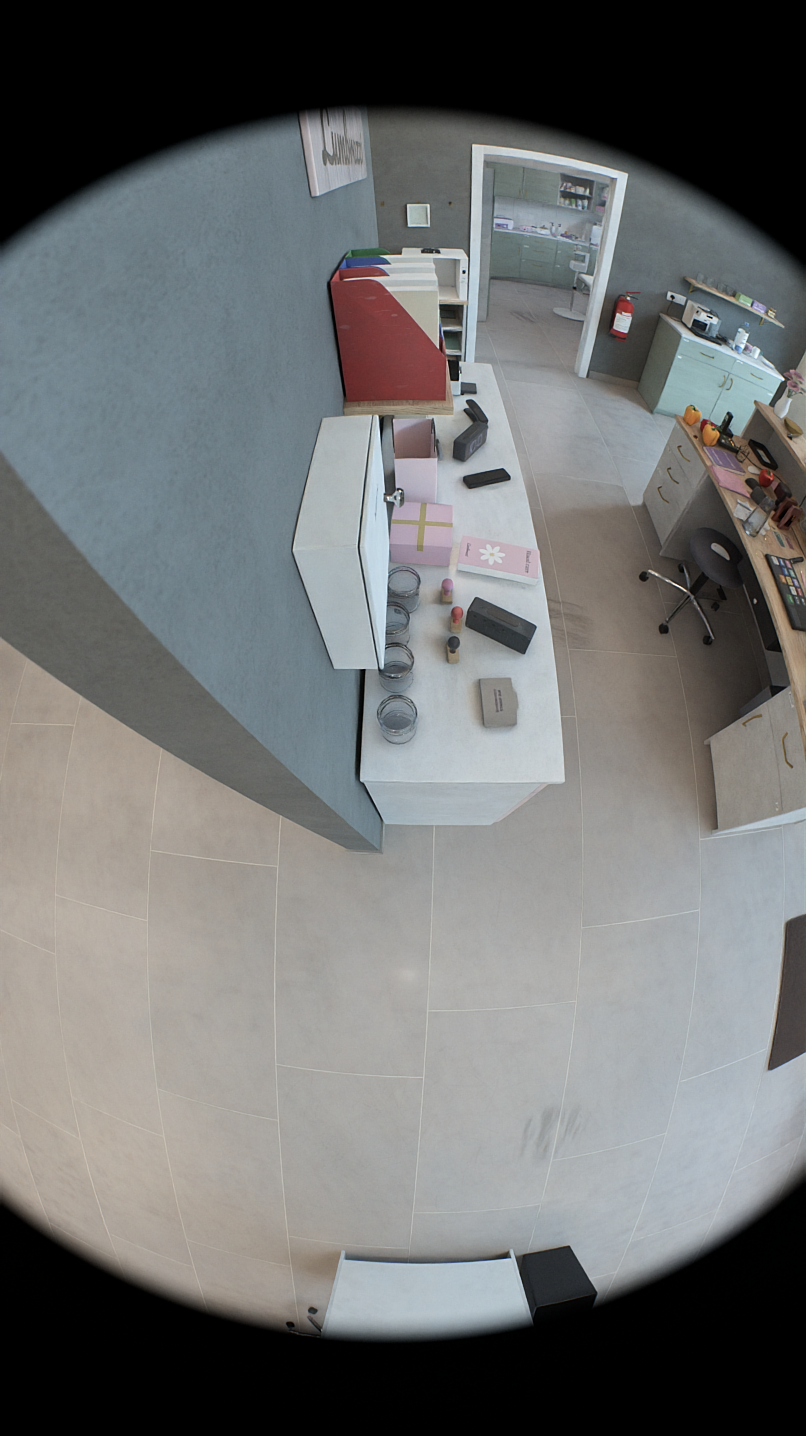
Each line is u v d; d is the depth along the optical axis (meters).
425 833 1.860
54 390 0.105
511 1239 1.102
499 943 1.697
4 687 2.221
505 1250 1.069
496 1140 1.371
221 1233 1.134
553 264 3.521
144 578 0.205
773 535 1.401
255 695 0.390
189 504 0.241
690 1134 1.224
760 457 1.553
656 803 1.832
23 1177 1.091
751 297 1.513
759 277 1.295
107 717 2.099
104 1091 1.450
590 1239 1.029
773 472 1.558
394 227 1.760
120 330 0.126
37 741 2.083
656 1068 1.414
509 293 3.750
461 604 1.152
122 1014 1.614
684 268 1.559
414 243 1.896
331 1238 1.156
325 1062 1.554
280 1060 1.558
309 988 1.670
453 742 1.041
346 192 0.456
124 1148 1.321
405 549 1.142
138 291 0.124
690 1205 1.002
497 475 1.278
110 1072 1.495
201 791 1.956
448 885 1.788
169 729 0.379
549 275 3.719
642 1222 1.020
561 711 1.991
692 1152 1.171
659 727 1.941
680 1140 1.221
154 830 1.907
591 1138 1.318
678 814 1.807
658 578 2.100
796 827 1.712
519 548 1.168
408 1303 0.720
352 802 1.004
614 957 1.632
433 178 1.323
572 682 2.033
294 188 0.240
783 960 1.490
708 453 1.552
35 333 0.080
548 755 1.020
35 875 1.840
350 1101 1.484
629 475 2.481
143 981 1.676
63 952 1.709
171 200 0.102
